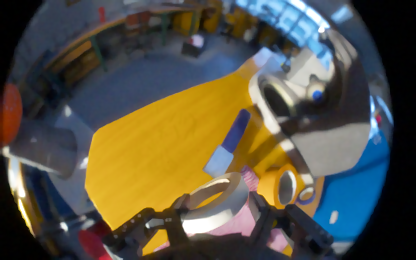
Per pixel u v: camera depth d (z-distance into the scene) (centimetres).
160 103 24.4
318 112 31.7
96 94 112.1
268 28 174.5
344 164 9.8
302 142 21.1
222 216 8.3
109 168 16.6
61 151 19.3
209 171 19.4
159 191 17.4
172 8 113.1
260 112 28.8
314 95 21.1
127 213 14.0
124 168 17.5
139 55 155.4
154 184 17.7
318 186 23.9
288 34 189.9
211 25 214.0
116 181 16.0
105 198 13.9
